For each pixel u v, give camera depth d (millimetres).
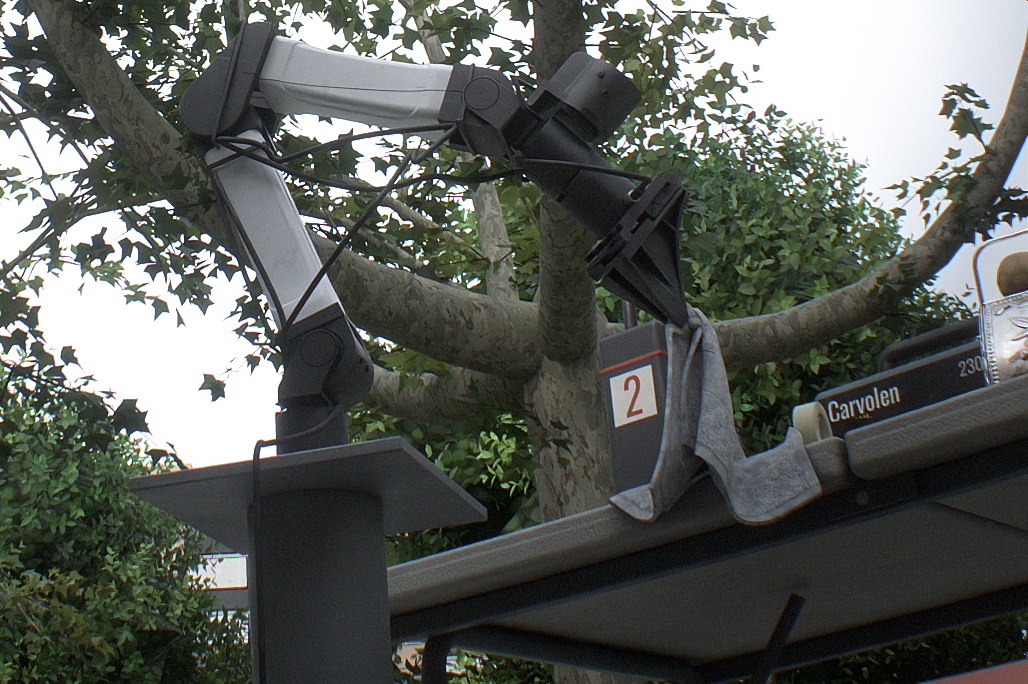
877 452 1510
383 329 8250
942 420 1477
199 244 11043
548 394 8223
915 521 1659
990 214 8245
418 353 8811
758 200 25255
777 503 1537
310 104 1793
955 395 1914
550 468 8107
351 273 8205
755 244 24924
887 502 1517
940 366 1939
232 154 1765
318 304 1668
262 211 1738
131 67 8384
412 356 8772
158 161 8153
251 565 1572
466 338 8265
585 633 1980
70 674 28412
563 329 8004
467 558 1777
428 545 24385
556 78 1725
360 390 1670
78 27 8242
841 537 1690
